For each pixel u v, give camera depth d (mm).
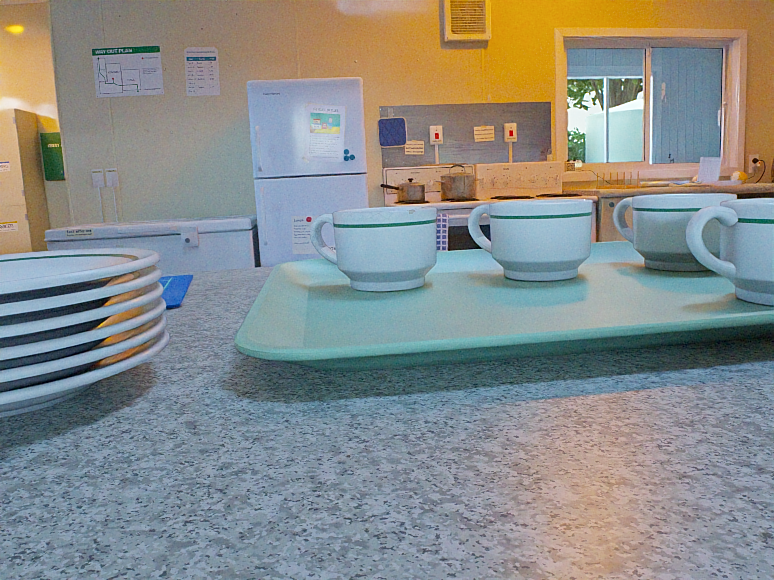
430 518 154
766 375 245
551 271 475
